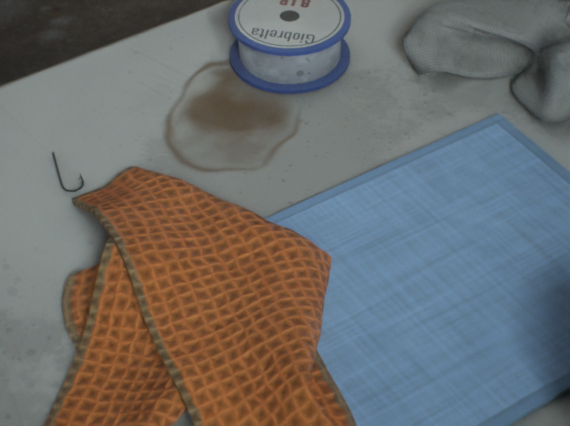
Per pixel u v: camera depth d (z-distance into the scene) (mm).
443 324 660
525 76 797
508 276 683
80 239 708
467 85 801
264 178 742
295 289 646
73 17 2124
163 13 2129
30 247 704
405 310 667
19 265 694
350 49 827
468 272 685
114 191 720
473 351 647
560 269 687
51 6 2147
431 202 723
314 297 646
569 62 751
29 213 722
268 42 780
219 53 824
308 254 668
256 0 811
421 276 683
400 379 635
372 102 790
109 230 671
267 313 634
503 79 806
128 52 826
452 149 754
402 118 779
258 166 749
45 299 677
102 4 2149
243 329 631
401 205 721
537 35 782
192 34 839
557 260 691
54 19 2121
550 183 734
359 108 786
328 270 672
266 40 781
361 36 837
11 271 691
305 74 793
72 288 677
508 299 672
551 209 719
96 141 765
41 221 718
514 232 706
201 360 620
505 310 666
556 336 654
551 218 714
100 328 649
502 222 712
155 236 672
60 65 818
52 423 617
